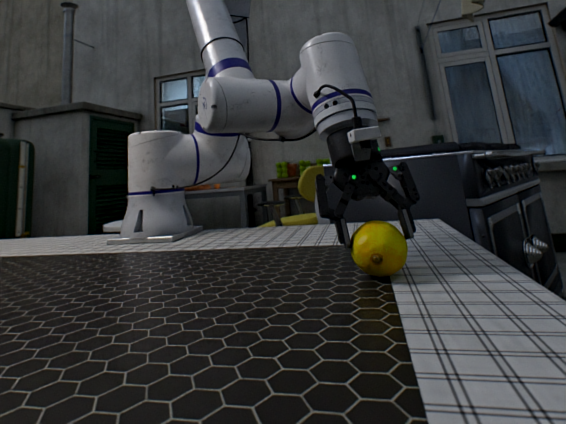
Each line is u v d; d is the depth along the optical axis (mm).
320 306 416
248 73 699
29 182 3564
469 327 336
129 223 1009
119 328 399
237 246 829
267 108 659
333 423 222
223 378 282
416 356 293
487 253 592
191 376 289
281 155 4338
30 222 3526
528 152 1655
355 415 227
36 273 710
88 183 4008
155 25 5210
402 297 426
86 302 501
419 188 1380
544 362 269
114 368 311
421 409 228
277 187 3753
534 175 1961
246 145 1178
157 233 985
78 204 3855
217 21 780
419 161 1390
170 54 5049
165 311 441
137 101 5072
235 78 674
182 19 5093
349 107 565
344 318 377
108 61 5343
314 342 329
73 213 3853
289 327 366
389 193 532
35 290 585
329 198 1643
